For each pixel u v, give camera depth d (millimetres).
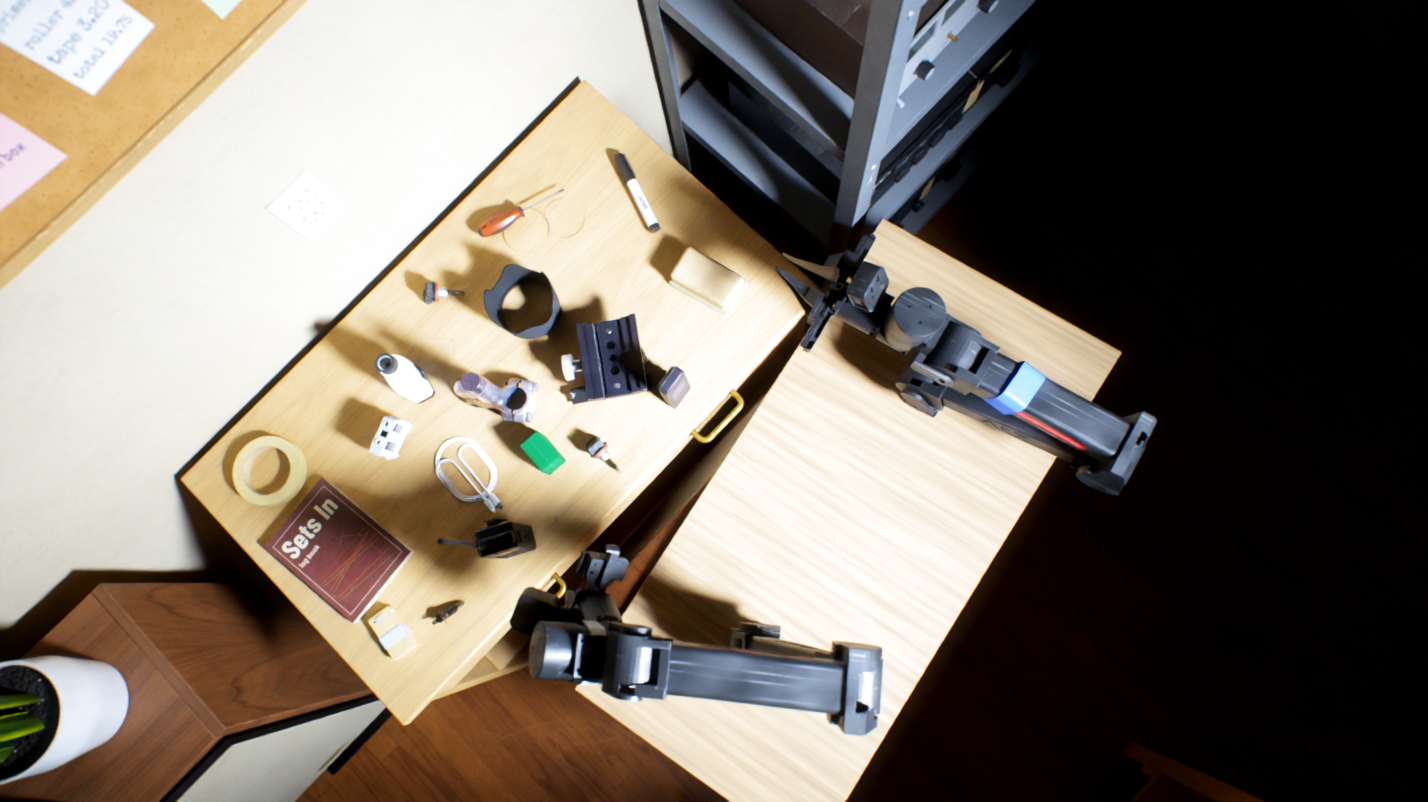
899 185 1695
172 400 1296
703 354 1375
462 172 1431
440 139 1331
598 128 1451
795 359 1446
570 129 1454
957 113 1647
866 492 1401
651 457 1356
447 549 1359
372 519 1362
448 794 2099
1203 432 2091
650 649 963
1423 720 1960
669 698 1376
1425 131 2162
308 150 1147
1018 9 1327
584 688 1389
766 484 1416
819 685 952
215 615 1535
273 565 1377
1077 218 2197
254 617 1636
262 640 1591
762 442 1428
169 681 1320
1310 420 2076
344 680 1710
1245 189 2175
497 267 1426
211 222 1111
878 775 2028
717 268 1352
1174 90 2229
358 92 1141
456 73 1255
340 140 1178
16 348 1029
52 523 1292
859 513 1397
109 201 980
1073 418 1139
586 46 1444
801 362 1444
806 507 1405
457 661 1330
